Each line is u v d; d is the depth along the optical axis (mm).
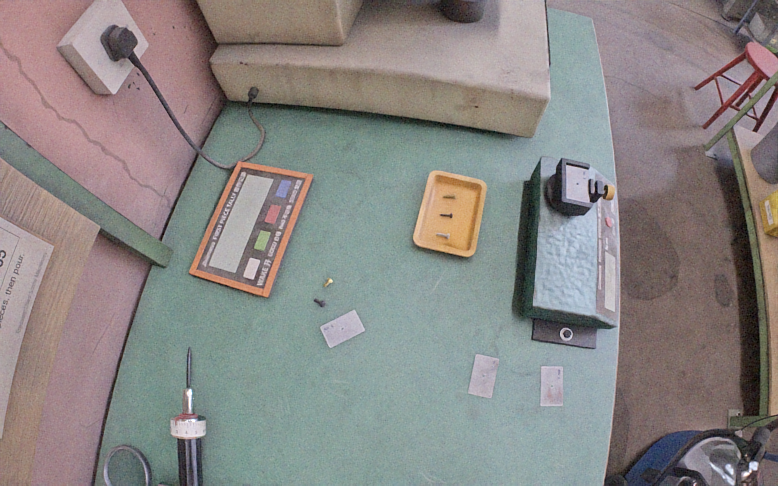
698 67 1730
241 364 453
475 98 491
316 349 459
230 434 422
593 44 652
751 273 1278
